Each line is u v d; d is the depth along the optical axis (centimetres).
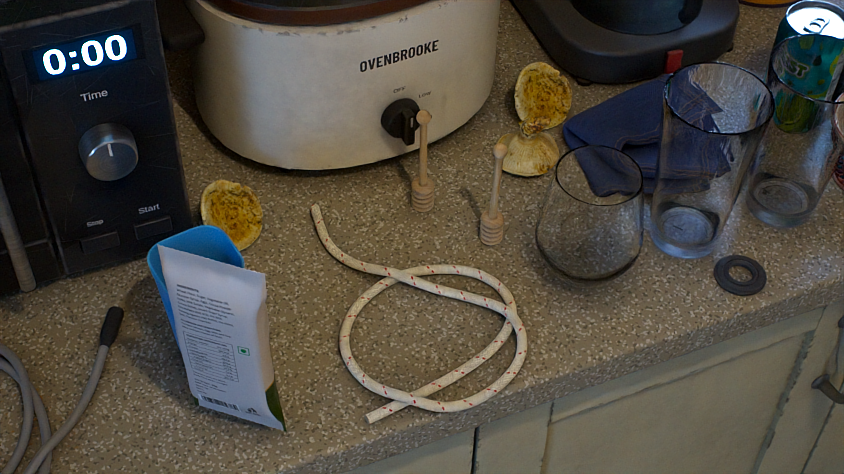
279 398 96.7
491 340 101.1
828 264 107.7
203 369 88.8
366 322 102.0
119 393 96.6
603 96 121.9
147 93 92.7
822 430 135.1
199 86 111.5
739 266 107.3
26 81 87.7
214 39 103.5
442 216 110.4
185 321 85.0
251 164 114.2
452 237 108.7
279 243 107.7
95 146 91.7
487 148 116.4
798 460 138.1
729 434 127.9
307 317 102.2
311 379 98.0
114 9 86.4
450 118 113.4
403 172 114.0
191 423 95.0
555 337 101.5
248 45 101.6
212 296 82.5
